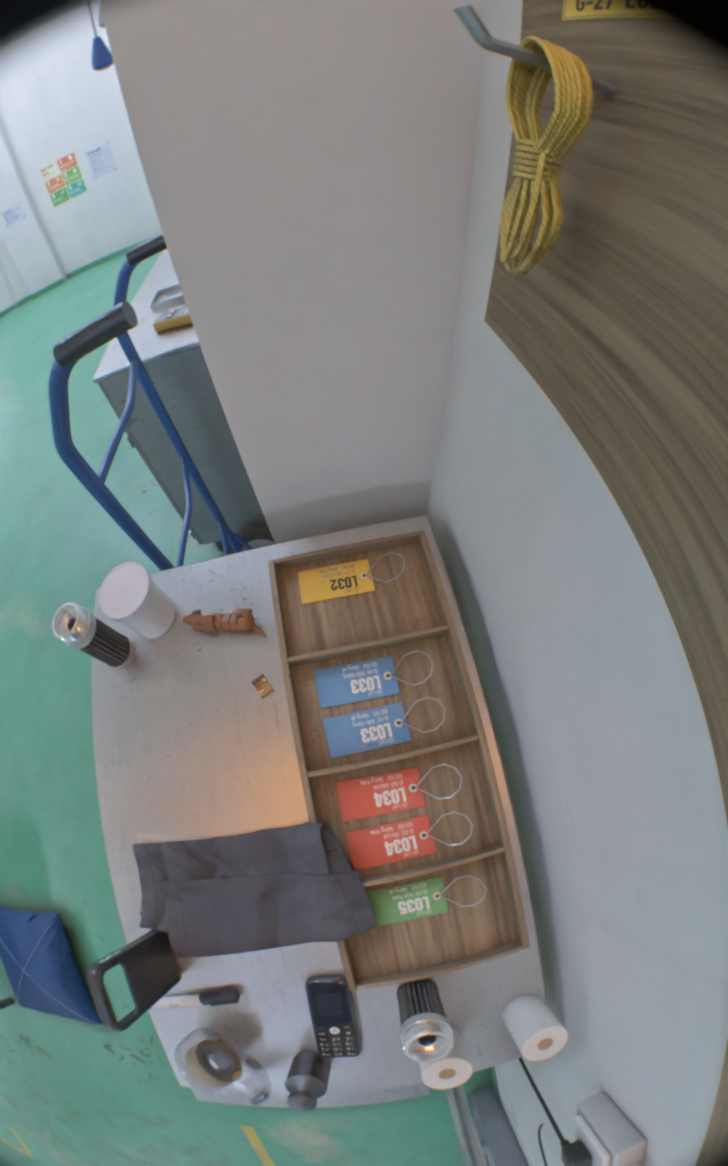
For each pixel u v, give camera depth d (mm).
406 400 424
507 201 116
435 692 444
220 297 266
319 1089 215
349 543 530
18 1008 702
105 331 270
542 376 214
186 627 494
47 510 1675
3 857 1016
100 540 1564
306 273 263
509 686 433
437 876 364
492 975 311
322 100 118
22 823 1084
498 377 293
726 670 123
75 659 1350
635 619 202
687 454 124
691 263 76
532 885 409
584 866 279
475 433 376
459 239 244
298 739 413
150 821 398
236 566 524
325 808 399
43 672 1332
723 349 84
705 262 70
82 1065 622
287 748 432
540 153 78
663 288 97
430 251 255
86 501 1667
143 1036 752
